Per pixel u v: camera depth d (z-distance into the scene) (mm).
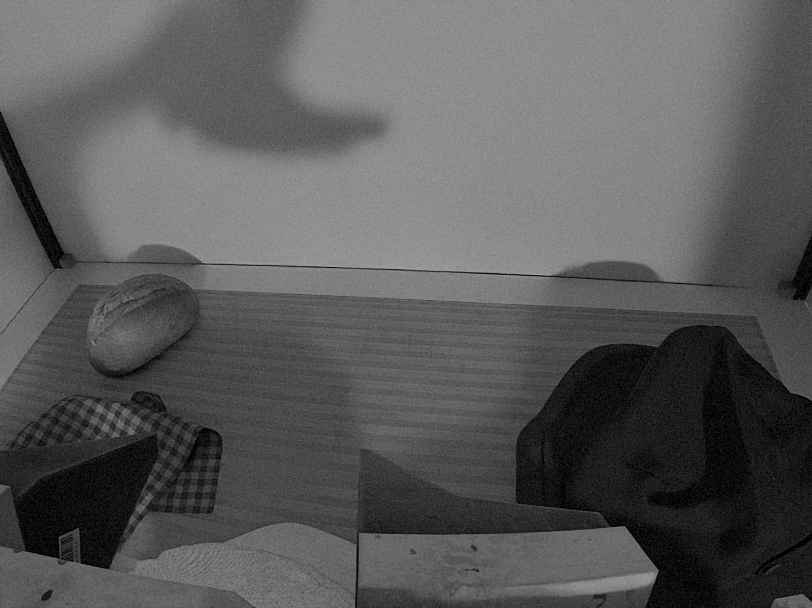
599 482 363
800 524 304
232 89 522
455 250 624
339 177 580
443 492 88
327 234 637
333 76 501
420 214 598
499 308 590
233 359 559
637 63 441
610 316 567
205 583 247
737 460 340
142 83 526
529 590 55
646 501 347
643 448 378
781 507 307
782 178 481
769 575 303
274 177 592
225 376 541
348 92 510
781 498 310
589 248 591
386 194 587
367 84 502
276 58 494
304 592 252
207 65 506
